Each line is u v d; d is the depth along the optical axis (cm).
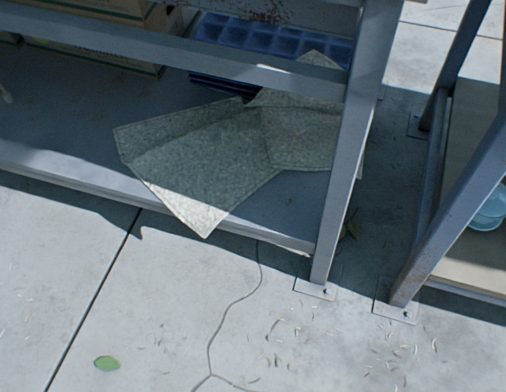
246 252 117.4
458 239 96.8
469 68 151.8
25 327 107.8
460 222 74.3
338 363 103.0
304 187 103.9
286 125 111.5
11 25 68.8
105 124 114.1
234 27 116.0
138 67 119.9
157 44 63.1
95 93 119.7
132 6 103.3
